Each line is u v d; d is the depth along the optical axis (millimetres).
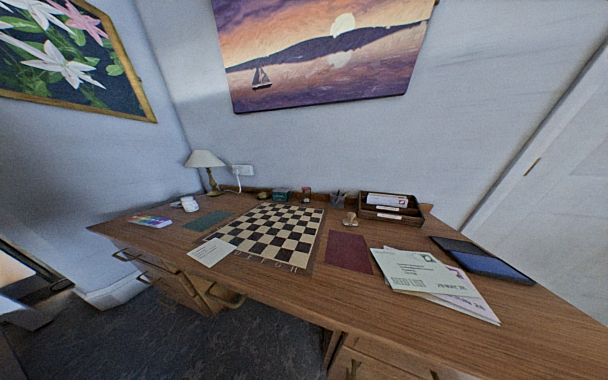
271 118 648
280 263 312
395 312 216
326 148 631
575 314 215
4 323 603
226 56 566
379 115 514
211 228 461
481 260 313
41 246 492
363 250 357
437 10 371
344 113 547
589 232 482
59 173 499
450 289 245
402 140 527
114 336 570
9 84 405
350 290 251
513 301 233
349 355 282
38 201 470
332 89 505
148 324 611
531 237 543
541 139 408
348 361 299
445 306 225
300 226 477
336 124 573
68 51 481
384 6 382
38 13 429
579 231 490
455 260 322
